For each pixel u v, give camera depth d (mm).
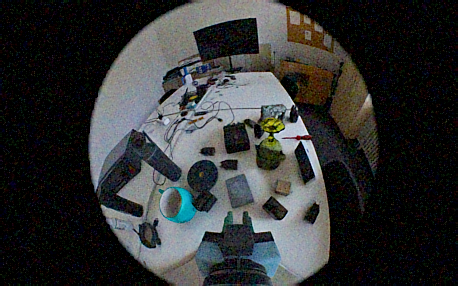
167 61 1779
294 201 284
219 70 1694
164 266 160
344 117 1089
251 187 348
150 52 1216
